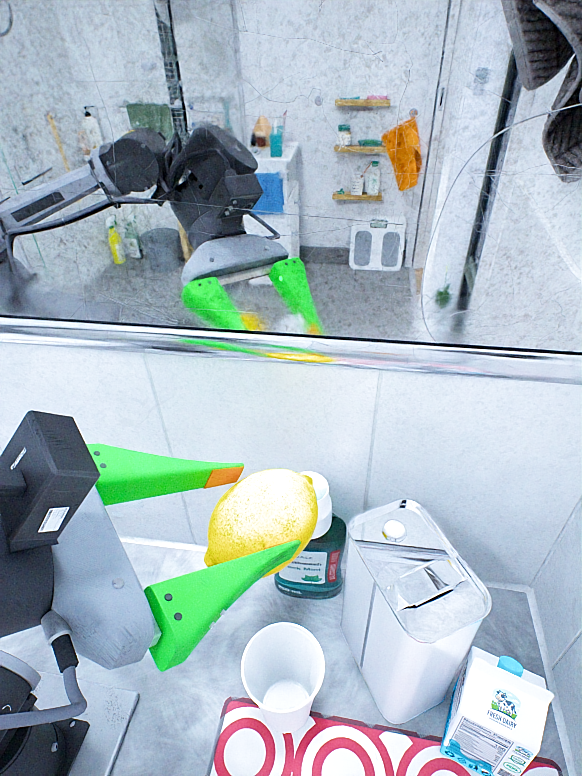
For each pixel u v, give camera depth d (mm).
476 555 534
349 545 419
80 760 437
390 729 455
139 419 473
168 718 468
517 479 449
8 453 224
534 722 378
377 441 444
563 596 476
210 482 377
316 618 538
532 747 372
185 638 247
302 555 494
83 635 236
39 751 394
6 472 207
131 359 424
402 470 464
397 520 422
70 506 217
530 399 389
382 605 381
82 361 434
